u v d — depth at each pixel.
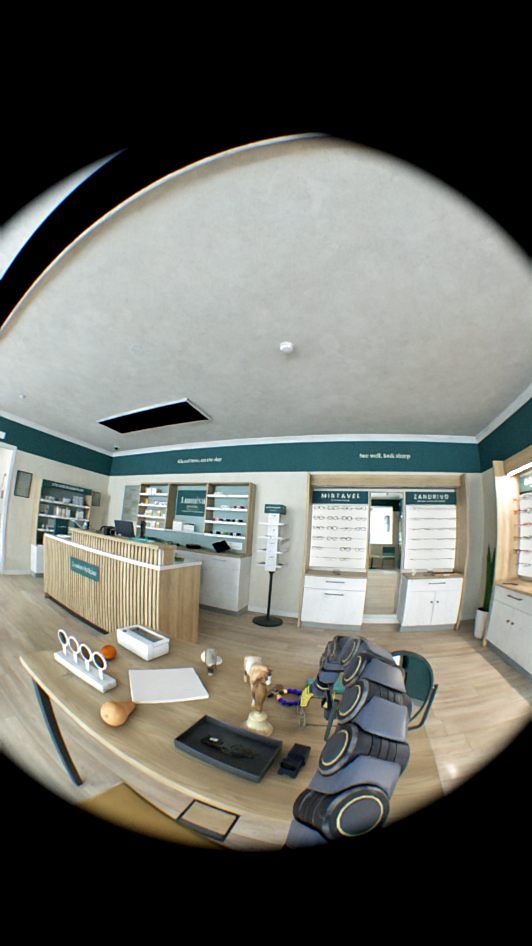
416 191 0.393
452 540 2.638
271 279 1.183
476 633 1.874
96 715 0.385
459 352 1.406
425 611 2.469
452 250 0.632
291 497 3.757
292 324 1.573
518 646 1.049
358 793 0.074
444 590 2.440
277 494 3.840
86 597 2.178
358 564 3.198
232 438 4.120
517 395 1.574
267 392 2.605
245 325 1.623
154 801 0.440
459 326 1.155
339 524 3.387
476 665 1.339
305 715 0.509
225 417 3.316
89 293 1.156
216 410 3.115
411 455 3.217
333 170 0.427
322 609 2.953
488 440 2.485
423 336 1.390
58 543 2.499
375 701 0.153
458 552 2.614
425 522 2.953
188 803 0.472
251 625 3.034
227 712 0.520
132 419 3.355
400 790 0.179
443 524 2.847
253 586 3.722
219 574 3.482
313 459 3.734
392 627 2.760
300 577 3.507
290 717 0.503
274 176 0.508
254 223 0.795
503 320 0.894
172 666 0.740
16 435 3.083
